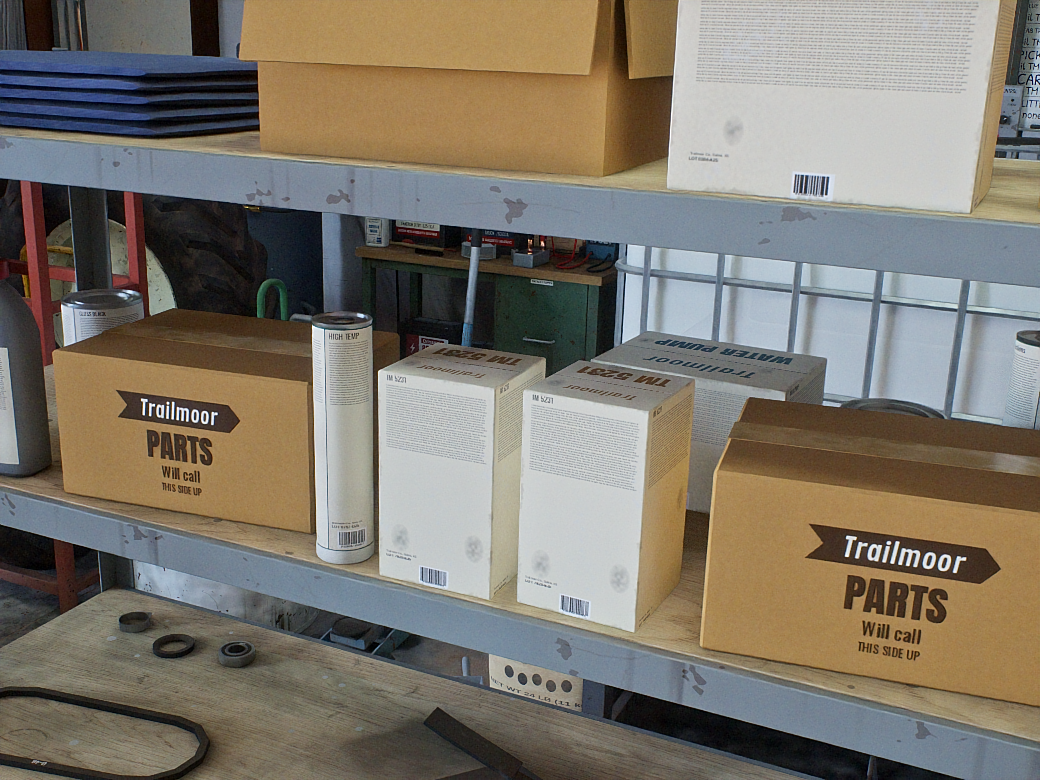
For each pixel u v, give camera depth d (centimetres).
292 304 579.4
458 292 633.1
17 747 150.6
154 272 460.6
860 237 82.7
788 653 96.8
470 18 94.6
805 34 82.9
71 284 480.4
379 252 558.1
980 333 229.9
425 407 103.9
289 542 117.2
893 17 80.2
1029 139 281.0
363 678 169.0
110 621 182.8
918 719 90.1
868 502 91.4
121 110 116.8
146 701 161.7
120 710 158.3
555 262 542.9
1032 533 88.3
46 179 113.7
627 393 100.4
